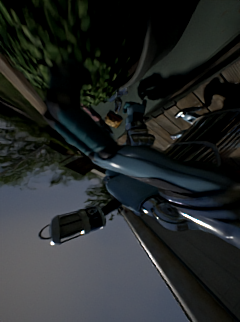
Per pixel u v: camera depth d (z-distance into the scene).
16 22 0.079
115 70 0.125
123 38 0.101
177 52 0.178
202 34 0.149
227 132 0.468
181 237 1.096
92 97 0.157
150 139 0.266
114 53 0.107
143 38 0.117
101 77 0.120
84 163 3.636
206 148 0.479
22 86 0.368
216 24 0.136
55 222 0.339
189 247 0.984
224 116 0.492
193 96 0.700
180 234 1.127
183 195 0.070
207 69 0.270
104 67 0.110
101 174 8.532
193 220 0.105
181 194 0.072
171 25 0.127
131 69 0.166
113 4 0.084
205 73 0.308
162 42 0.137
